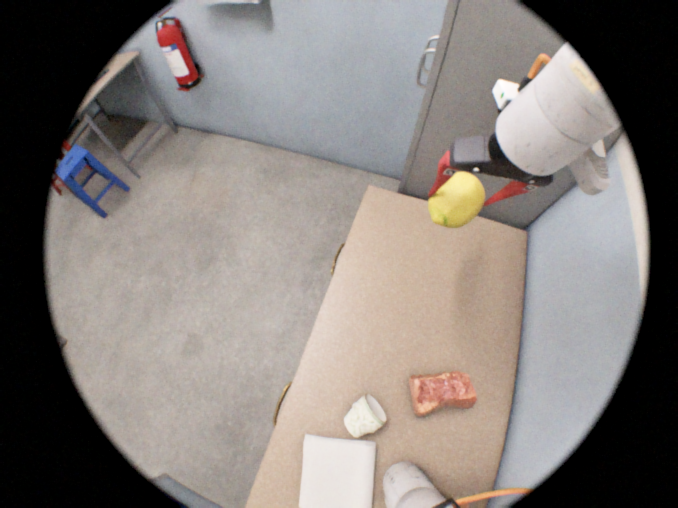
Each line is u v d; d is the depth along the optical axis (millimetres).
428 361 598
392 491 416
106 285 1550
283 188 1861
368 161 1830
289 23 1150
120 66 1398
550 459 371
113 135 2147
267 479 495
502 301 656
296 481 495
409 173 742
